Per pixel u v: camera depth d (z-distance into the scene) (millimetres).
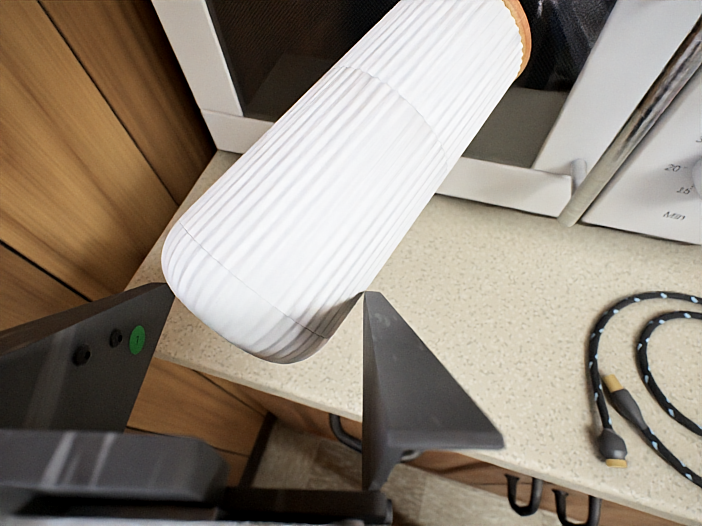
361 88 139
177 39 287
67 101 313
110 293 404
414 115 139
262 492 72
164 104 417
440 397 72
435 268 322
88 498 59
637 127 197
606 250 326
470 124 155
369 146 134
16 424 85
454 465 706
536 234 337
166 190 455
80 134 330
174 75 421
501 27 149
